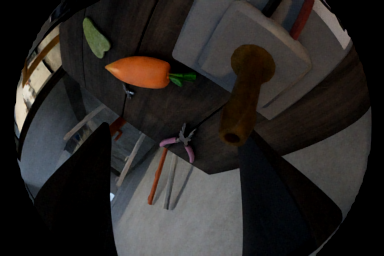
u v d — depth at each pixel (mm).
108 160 75
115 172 10603
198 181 505
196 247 279
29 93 2439
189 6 133
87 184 51
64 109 2360
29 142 1292
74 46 251
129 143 3650
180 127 323
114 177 10430
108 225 61
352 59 72
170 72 205
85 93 2661
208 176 469
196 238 306
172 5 138
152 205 760
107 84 314
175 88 242
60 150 2859
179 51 73
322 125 167
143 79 191
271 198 51
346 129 140
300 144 216
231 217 272
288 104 69
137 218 847
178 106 274
